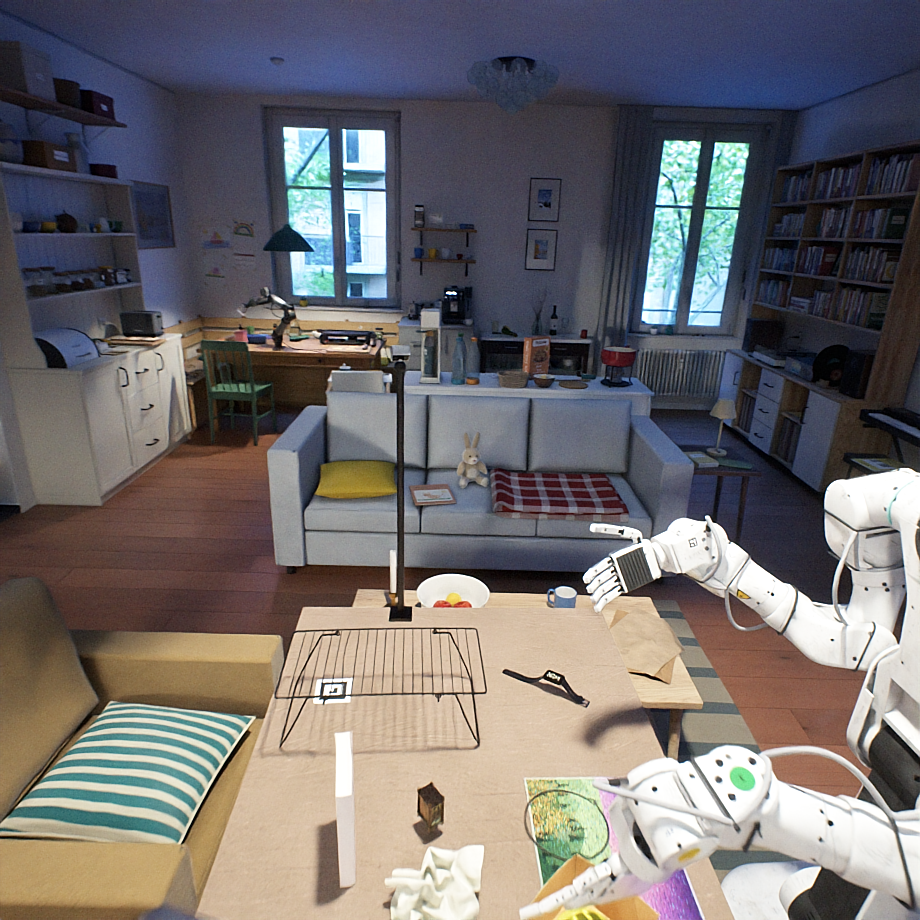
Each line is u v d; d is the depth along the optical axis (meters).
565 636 1.653
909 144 3.989
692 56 4.237
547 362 4.315
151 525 3.926
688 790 0.731
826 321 4.824
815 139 5.571
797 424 5.011
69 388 3.899
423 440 3.716
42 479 4.105
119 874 1.208
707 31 3.715
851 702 2.609
